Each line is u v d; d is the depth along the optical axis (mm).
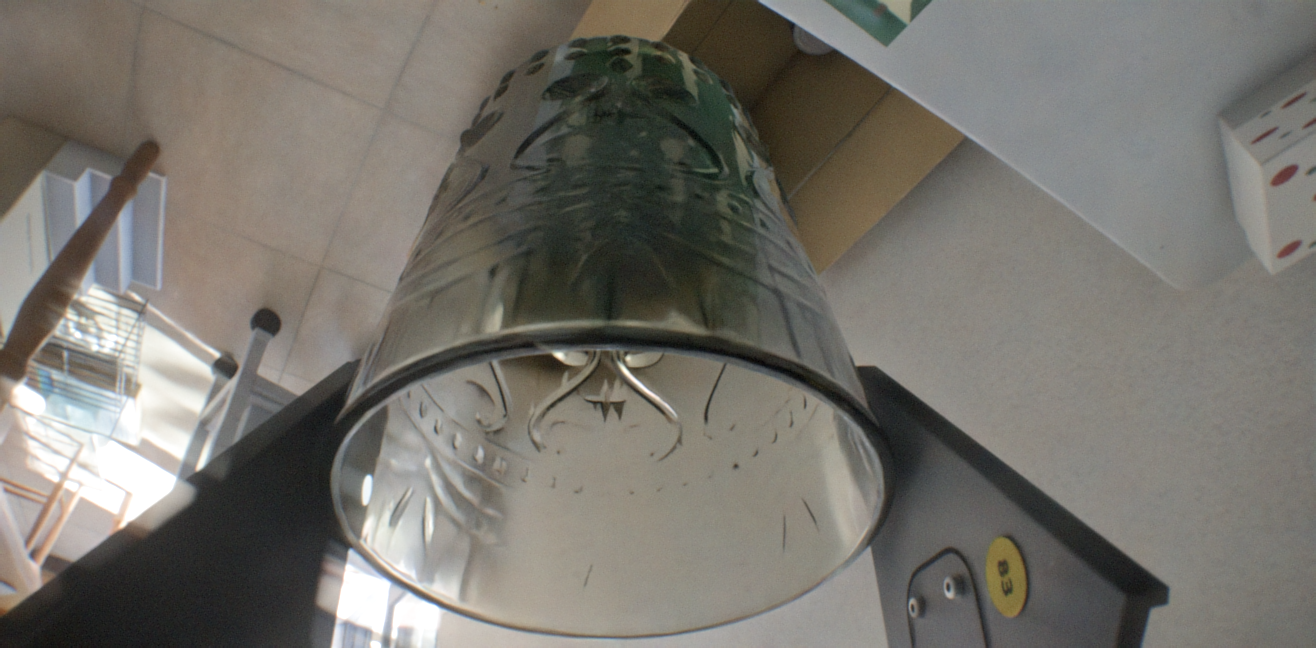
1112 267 632
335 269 1483
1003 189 795
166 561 54
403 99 1207
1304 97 333
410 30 1119
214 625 60
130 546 51
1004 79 356
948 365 774
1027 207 754
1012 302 728
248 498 70
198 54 1115
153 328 1606
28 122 1175
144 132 1214
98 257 1352
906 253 904
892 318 882
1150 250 455
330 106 1207
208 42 1102
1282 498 419
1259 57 346
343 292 1533
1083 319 642
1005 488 68
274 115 1211
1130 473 539
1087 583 51
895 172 868
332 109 1211
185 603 56
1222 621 420
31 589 938
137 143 1230
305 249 1439
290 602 78
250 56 1127
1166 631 454
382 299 1552
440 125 1248
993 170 820
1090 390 606
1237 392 482
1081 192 414
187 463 1442
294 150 1266
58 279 949
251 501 71
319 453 91
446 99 1212
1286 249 385
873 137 921
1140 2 324
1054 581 56
